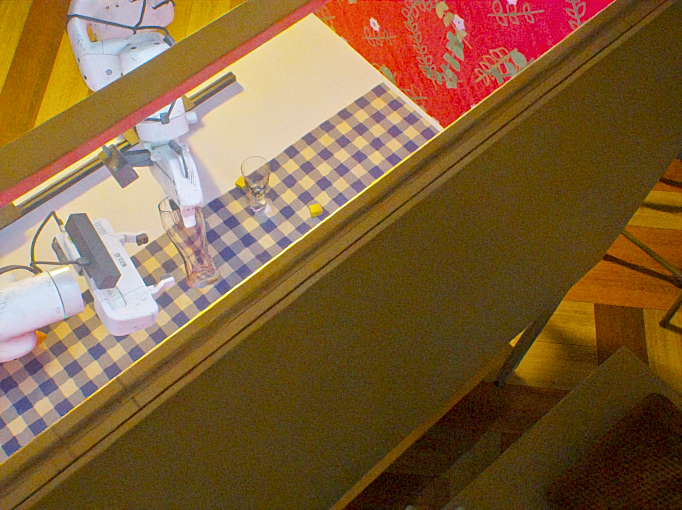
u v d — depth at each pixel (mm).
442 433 2383
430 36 1711
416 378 1150
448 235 721
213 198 1781
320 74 1954
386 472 2326
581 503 1452
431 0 1636
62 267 1174
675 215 2757
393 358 937
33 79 2970
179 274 1690
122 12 1591
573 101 695
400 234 620
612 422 1527
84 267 1176
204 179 1804
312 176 1813
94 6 1231
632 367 1579
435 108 1862
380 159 1839
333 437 1020
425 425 2162
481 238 819
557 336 2538
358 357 811
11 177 579
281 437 820
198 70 630
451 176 608
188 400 549
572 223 1139
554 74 656
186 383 526
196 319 548
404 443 2138
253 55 1977
